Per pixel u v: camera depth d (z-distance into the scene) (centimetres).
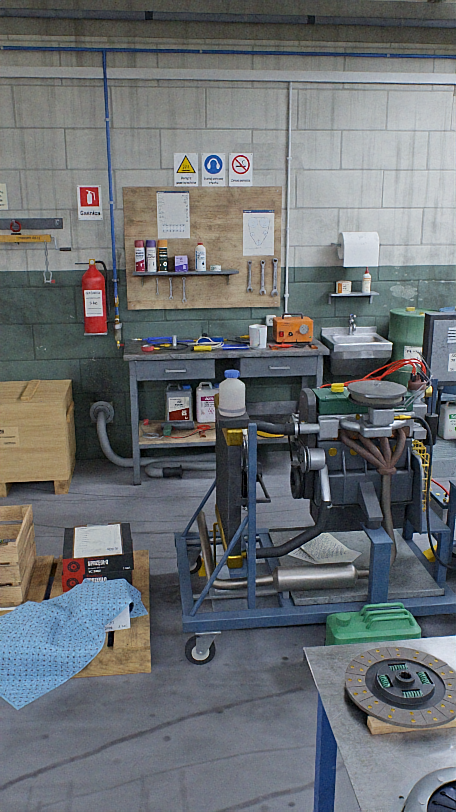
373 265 473.4
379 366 488.0
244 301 489.8
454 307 504.7
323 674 150.8
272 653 294.9
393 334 482.1
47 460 444.3
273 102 456.8
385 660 151.3
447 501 335.9
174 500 442.8
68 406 465.0
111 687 274.7
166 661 290.0
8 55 431.2
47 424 437.7
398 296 503.7
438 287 505.1
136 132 452.2
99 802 222.6
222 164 463.7
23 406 432.7
